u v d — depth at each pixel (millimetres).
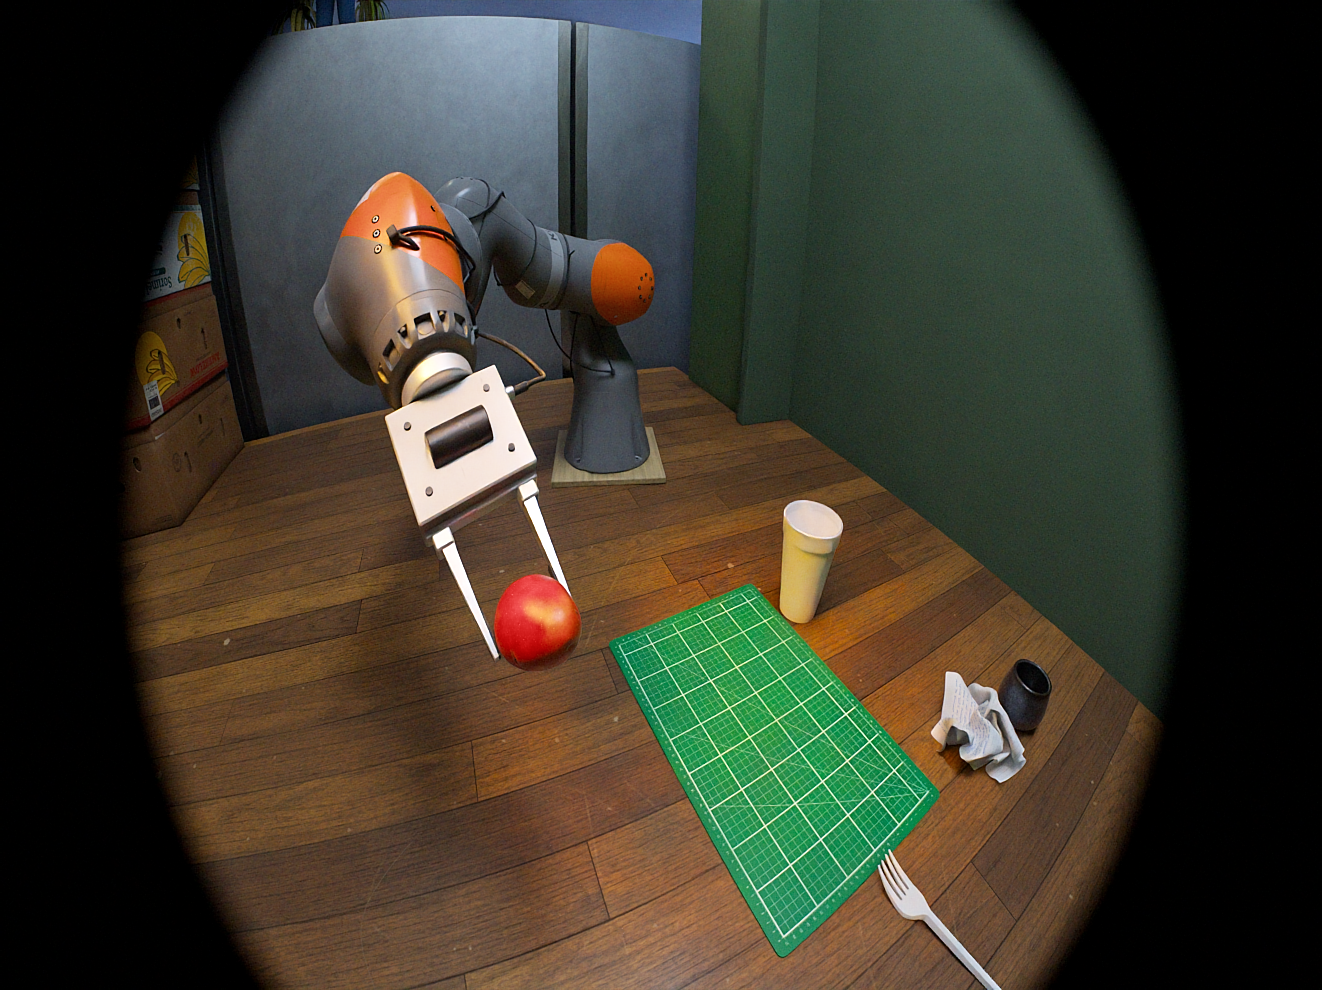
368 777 501
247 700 550
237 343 1285
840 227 1169
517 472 354
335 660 641
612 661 695
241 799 433
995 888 401
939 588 845
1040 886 389
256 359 1316
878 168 1001
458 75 1286
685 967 377
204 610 679
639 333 1959
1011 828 453
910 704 627
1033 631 736
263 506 992
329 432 1379
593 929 403
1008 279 750
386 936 364
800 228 1285
